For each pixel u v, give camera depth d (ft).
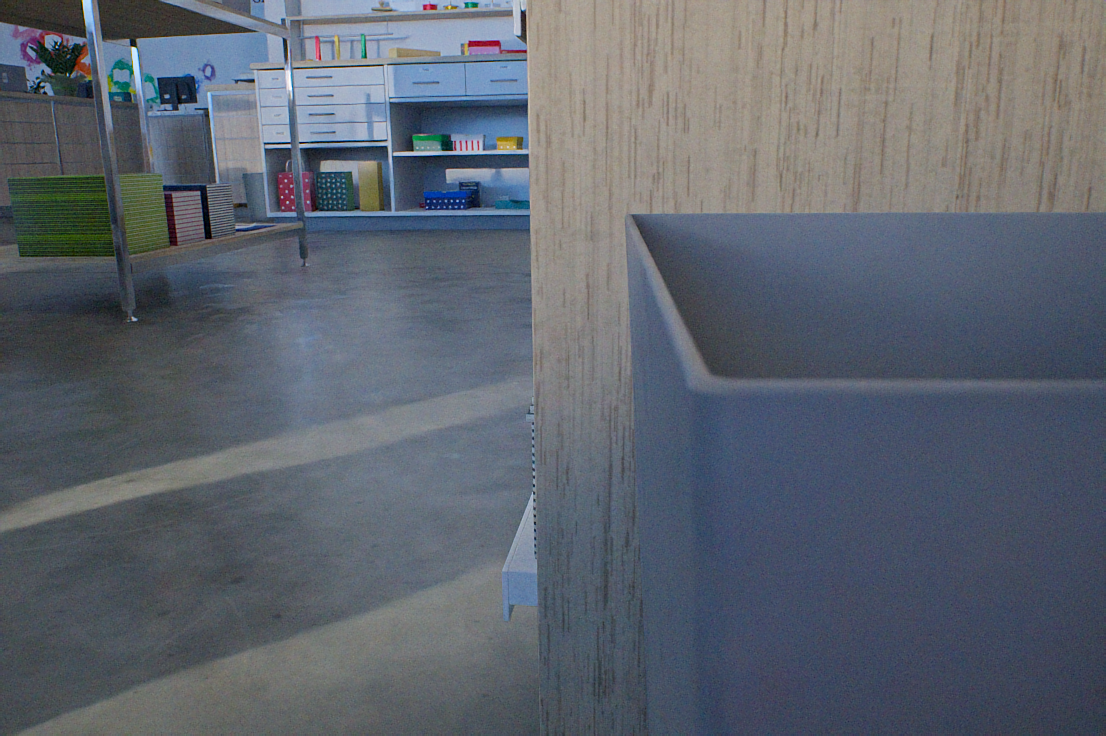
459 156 16.411
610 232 1.346
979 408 0.274
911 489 0.284
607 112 1.300
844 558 0.294
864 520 0.289
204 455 3.647
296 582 2.537
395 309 7.116
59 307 7.504
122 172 24.748
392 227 15.113
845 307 1.098
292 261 10.618
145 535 2.866
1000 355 1.097
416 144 14.920
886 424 0.278
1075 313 1.080
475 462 3.524
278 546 2.777
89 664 2.121
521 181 16.373
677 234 1.094
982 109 1.226
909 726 0.314
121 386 4.795
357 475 3.396
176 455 3.650
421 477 3.366
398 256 10.961
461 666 2.107
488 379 4.834
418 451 3.665
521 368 5.074
